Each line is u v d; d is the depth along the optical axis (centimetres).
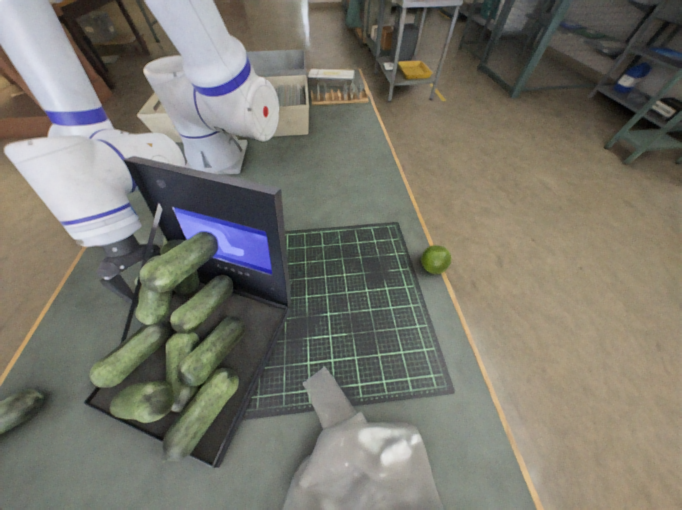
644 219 177.8
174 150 50.8
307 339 52.0
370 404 45.3
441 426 43.3
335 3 573.3
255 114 64.0
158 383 37.8
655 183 200.9
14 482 39.4
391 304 56.5
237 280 54.8
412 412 44.6
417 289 58.7
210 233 45.0
